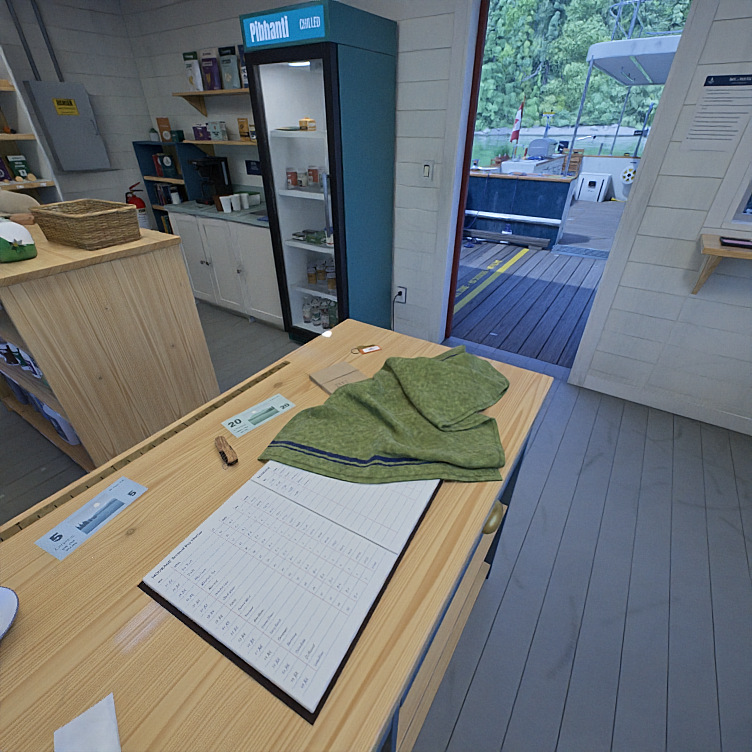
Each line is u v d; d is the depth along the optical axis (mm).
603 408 2385
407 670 466
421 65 2229
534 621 1371
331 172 2142
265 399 922
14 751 407
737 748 1092
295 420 849
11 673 465
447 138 2322
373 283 2786
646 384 2361
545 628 1352
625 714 1156
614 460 2019
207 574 551
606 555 1578
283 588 534
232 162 3377
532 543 1624
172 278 1676
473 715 1155
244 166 3322
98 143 3324
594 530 1675
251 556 574
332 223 2303
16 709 436
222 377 2692
